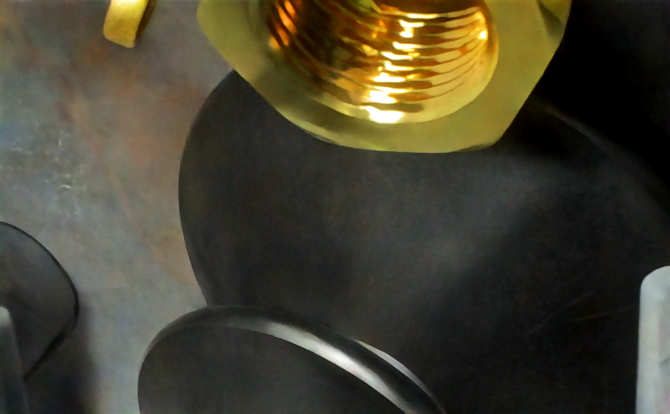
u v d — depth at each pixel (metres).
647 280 0.097
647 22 0.282
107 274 0.426
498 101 0.229
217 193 0.339
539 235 0.295
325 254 0.314
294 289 0.321
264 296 0.330
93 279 0.432
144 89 0.368
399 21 0.247
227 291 0.349
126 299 0.429
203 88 0.357
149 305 0.425
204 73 0.353
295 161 0.315
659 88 0.290
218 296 0.359
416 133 0.239
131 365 0.450
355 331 0.312
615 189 0.289
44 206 0.421
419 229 0.302
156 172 0.386
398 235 0.304
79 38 0.368
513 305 0.301
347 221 0.309
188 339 0.303
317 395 0.289
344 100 0.240
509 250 0.298
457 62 0.237
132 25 0.249
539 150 0.291
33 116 0.397
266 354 0.291
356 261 0.310
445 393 0.311
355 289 0.311
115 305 0.434
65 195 0.412
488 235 0.298
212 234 0.346
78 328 0.452
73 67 0.376
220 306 0.299
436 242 0.301
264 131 0.321
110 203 0.404
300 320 0.289
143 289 0.422
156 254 0.408
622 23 0.285
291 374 0.290
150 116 0.373
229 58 0.237
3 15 0.377
